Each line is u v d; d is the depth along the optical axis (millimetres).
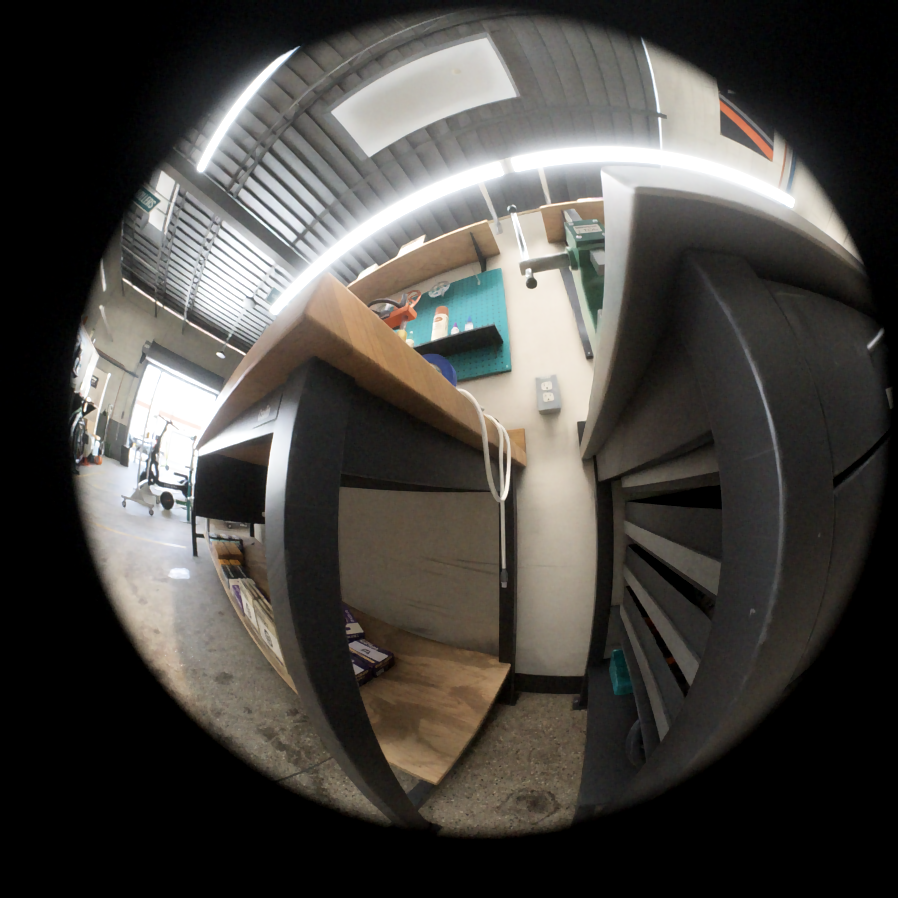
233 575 505
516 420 783
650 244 67
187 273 1699
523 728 274
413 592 723
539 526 656
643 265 79
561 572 588
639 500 447
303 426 126
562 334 812
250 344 5128
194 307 2692
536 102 980
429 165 2008
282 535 100
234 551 699
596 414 287
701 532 142
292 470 114
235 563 616
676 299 86
